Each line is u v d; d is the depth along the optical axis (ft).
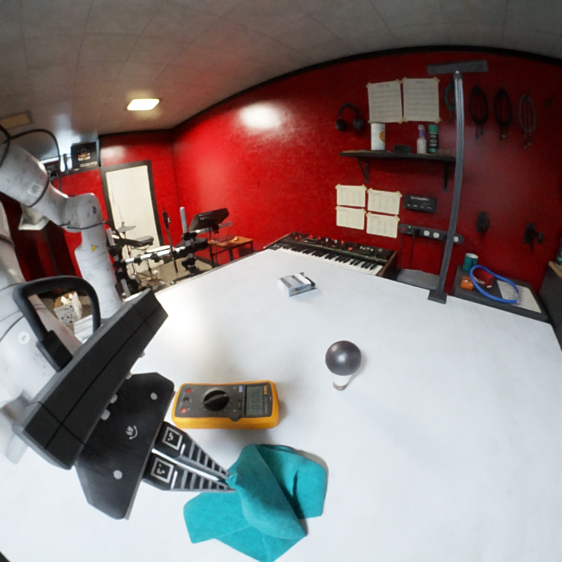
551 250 2.660
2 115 1.572
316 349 1.564
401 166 4.125
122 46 2.038
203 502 0.584
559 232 2.463
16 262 0.315
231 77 4.627
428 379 1.214
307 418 1.065
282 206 6.441
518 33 1.247
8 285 0.252
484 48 2.048
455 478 0.622
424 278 3.730
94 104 3.732
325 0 1.867
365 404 1.119
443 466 0.698
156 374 0.563
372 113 4.018
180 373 1.329
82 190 6.557
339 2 1.892
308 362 1.452
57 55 1.328
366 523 0.536
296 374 1.359
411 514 0.530
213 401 1.018
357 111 4.187
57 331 0.330
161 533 0.432
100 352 0.273
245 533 0.507
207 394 1.067
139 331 0.381
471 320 1.690
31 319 0.191
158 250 5.732
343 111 4.367
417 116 3.508
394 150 3.609
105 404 0.235
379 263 4.089
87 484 0.202
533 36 1.101
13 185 0.623
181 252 5.554
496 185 3.075
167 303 2.145
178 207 10.548
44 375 0.250
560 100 1.576
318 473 0.730
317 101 4.611
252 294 2.304
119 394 0.419
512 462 0.568
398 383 1.226
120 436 0.343
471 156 3.190
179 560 0.341
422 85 3.163
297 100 4.892
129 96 4.152
